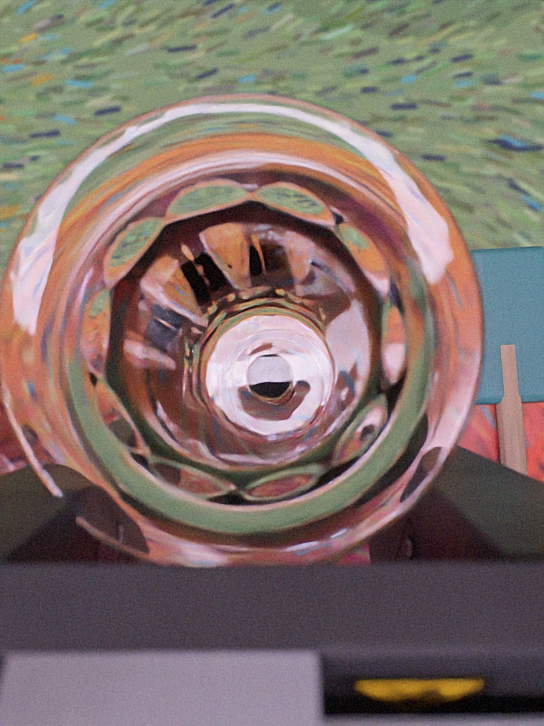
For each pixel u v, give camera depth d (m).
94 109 0.235
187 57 0.235
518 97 0.227
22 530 0.062
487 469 0.089
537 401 0.211
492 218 0.224
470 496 0.074
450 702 0.053
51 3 0.240
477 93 0.228
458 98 0.228
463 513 0.067
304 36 0.234
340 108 0.230
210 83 0.233
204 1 0.237
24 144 0.234
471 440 0.216
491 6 0.231
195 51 0.235
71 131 0.234
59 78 0.236
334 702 0.053
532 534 0.060
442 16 0.232
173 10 0.237
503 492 0.076
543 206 0.223
